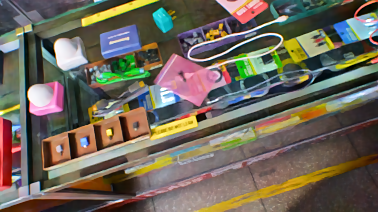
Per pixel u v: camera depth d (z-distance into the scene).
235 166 1.167
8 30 1.817
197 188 1.389
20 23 1.793
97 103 0.546
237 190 1.354
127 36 0.610
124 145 0.531
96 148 0.522
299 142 1.078
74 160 0.525
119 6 0.684
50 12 1.782
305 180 1.321
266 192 1.328
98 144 0.538
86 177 0.531
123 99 0.564
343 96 0.535
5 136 0.565
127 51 0.614
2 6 1.639
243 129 0.544
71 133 0.556
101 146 0.540
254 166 1.386
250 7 0.616
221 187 1.372
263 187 1.340
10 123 0.593
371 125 1.271
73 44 0.597
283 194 1.312
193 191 1.386
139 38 0.608
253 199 1.326
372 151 1.323
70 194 0.642
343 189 1.279
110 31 0.624
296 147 1.186
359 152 1.331
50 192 0.556
